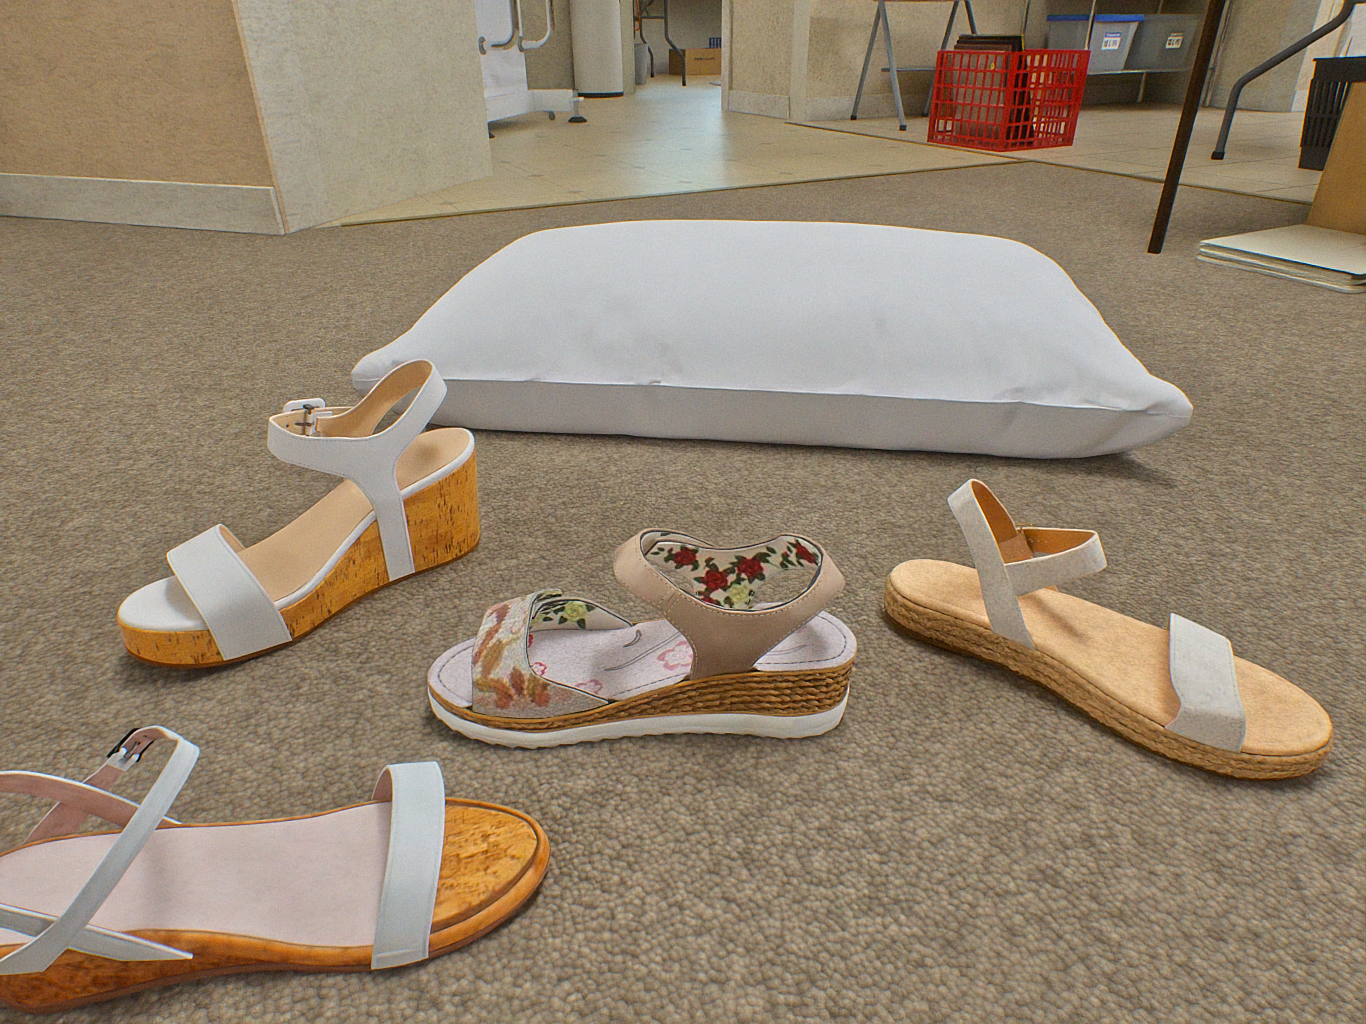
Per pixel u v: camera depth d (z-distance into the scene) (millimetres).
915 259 853
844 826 419
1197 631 466
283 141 1616
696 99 4751
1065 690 487
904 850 407
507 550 643
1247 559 626
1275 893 386
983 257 869
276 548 582
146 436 831
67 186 1759
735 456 781
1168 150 2666
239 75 1525
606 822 422
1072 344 742
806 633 474
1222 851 406
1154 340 1061
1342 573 609
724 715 466
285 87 1601
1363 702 494
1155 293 1246
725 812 427
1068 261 1419
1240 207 1828
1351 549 637
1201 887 389
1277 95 3820
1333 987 348
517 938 369
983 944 365
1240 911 378
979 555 498
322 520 588
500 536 661
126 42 1568
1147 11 4159
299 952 351
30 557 640
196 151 1631
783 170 2349
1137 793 436
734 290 793
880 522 676
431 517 601
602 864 401
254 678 518
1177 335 1077
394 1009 343
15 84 1694
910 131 3204
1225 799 433
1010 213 1786
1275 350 1026
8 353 1052
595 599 587
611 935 370
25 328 1141
